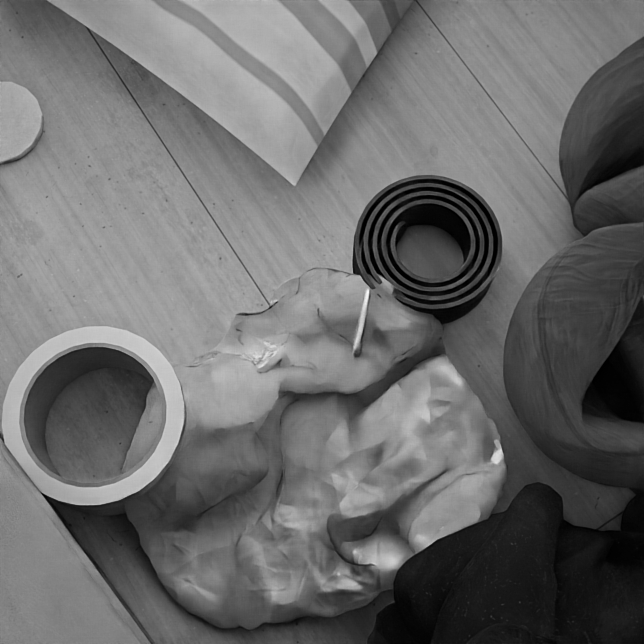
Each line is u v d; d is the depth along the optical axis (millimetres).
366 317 632
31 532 309
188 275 677
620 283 558
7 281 677
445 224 673
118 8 659
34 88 714
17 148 696
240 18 640
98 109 710
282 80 639
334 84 658
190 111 709
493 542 553
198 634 618
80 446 648
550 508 567
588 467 553
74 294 675
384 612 601
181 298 673
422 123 705
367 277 638
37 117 702
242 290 675
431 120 706
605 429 561
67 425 652
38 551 305
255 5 638
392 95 711
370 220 649
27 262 681
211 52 644
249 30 640
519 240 682
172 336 667
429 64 717
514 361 585
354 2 652
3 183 696
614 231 564
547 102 709
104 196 693
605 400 649
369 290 636
